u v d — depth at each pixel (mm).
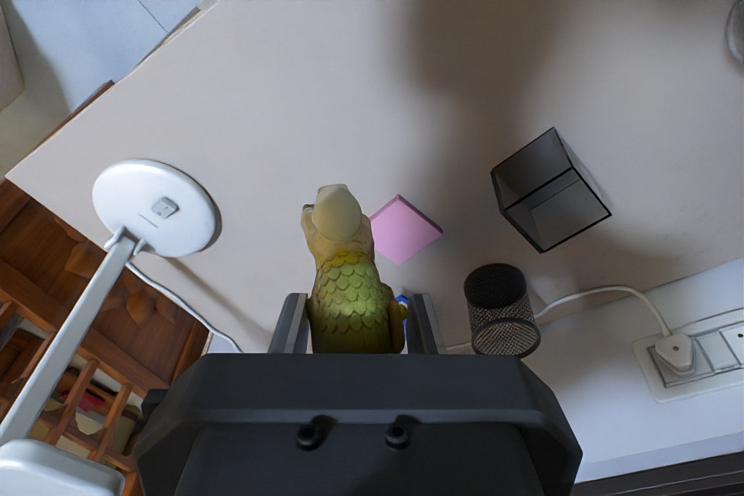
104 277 526
